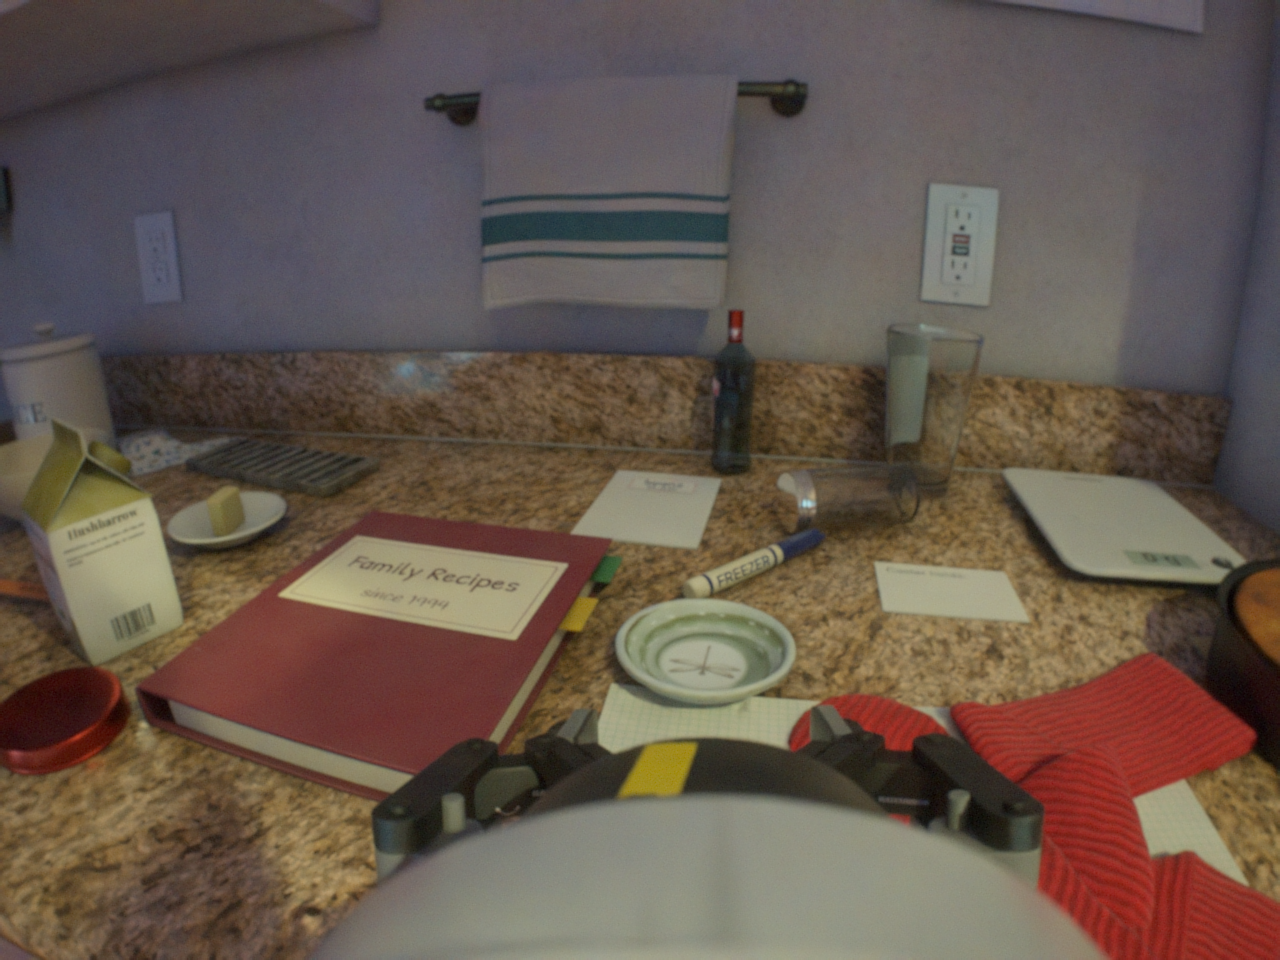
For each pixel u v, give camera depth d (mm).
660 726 342
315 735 291
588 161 604
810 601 456
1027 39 553
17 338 886
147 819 264
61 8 435
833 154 630
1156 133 555
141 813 267
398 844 129
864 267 663
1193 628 399
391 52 661
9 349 633
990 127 591
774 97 573
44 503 345
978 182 612
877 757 169
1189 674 354
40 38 489
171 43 596
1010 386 654
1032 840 116
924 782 164
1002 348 663
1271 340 545
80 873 231
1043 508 551
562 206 621
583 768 105
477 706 316
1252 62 505
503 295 660
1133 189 580
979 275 639
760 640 392
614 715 351
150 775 290
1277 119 503
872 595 461
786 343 704
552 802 96
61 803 264
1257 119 524
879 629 422
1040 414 658
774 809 54
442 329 764
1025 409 659
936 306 662
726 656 385
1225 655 324
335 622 380
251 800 283
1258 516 562
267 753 307
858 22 579
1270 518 543
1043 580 472
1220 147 544
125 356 834
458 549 468
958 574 482
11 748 273
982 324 659
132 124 735
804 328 695
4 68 544
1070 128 574
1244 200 555
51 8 429
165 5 486
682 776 87
